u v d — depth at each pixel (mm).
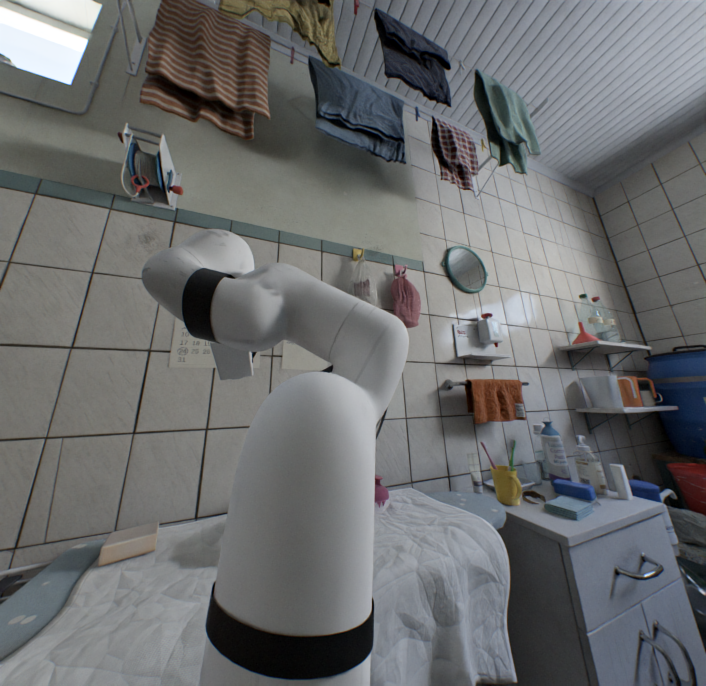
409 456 838
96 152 728
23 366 556
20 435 527
